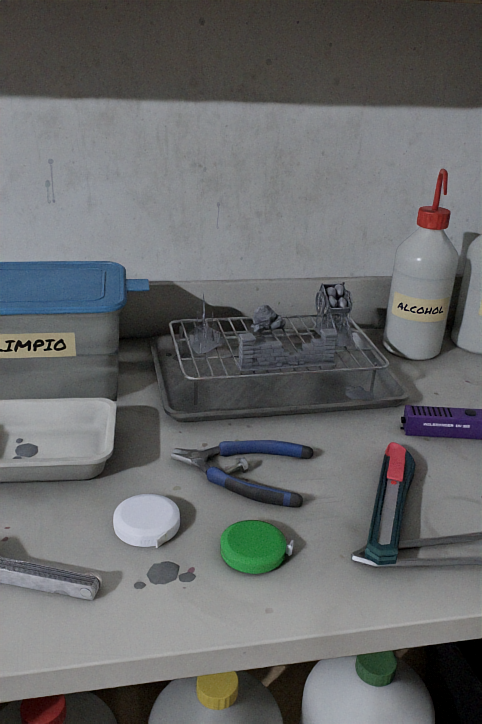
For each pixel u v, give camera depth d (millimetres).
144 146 776
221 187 814
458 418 674
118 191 794
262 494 576
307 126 801
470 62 803
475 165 862
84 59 725
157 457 633
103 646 446
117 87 743
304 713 889
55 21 704
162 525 532
